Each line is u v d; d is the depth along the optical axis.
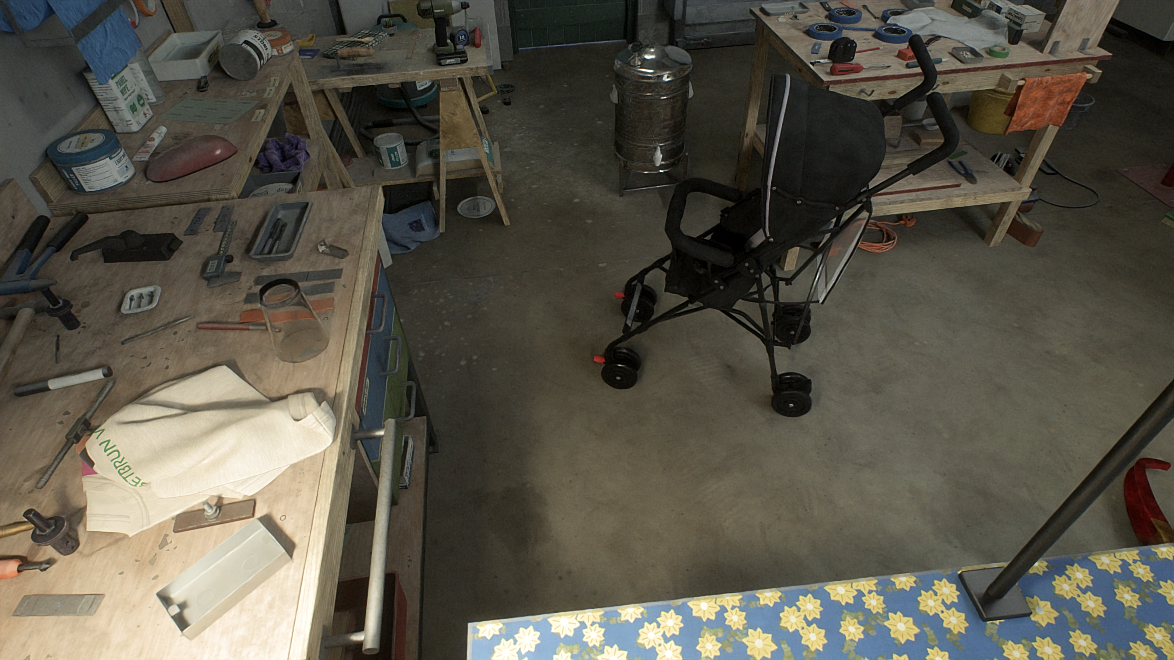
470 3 3.946
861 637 0.778
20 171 1.400
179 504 0.882
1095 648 0.761
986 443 2.001
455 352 2.354
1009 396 2.132
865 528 1.807
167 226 1.385
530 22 4.333
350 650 1.454
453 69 2.386
